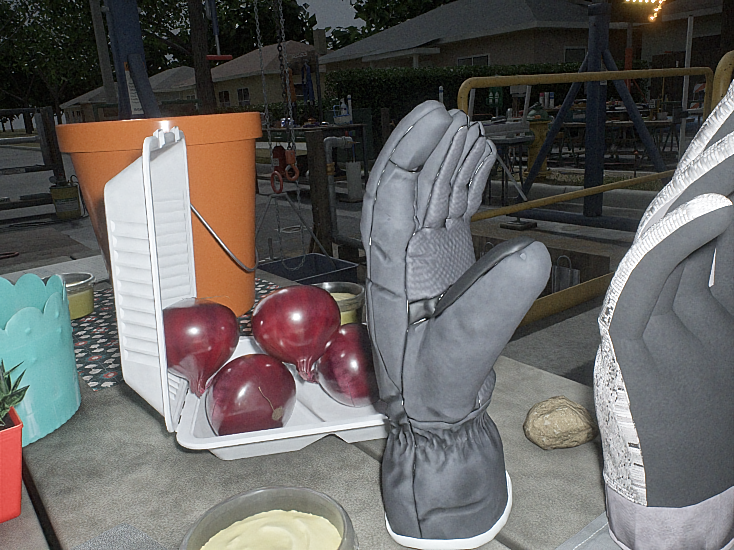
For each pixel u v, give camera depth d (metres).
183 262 0.635
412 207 0.346
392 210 0.343
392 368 0.375
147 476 0.506
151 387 0.471
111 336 0.838
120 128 0.717
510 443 0.517
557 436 0.492
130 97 2.510
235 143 0.794
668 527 0.361
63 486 0.501
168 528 0.440
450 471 0.386
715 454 0.351
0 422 0.452
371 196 0.350
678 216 0.276
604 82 4.377
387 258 0.356
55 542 0.463
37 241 5.446
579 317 2.895
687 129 12.906
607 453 0.369
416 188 0.348
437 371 0.356
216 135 0.756
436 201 0.358
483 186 0.405
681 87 15.672
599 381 0.337
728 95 0.294
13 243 5.427
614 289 0.307
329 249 4.407
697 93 15.399
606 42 4.311
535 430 0.499
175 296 0.636
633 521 0.370
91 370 0.728
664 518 0.359
